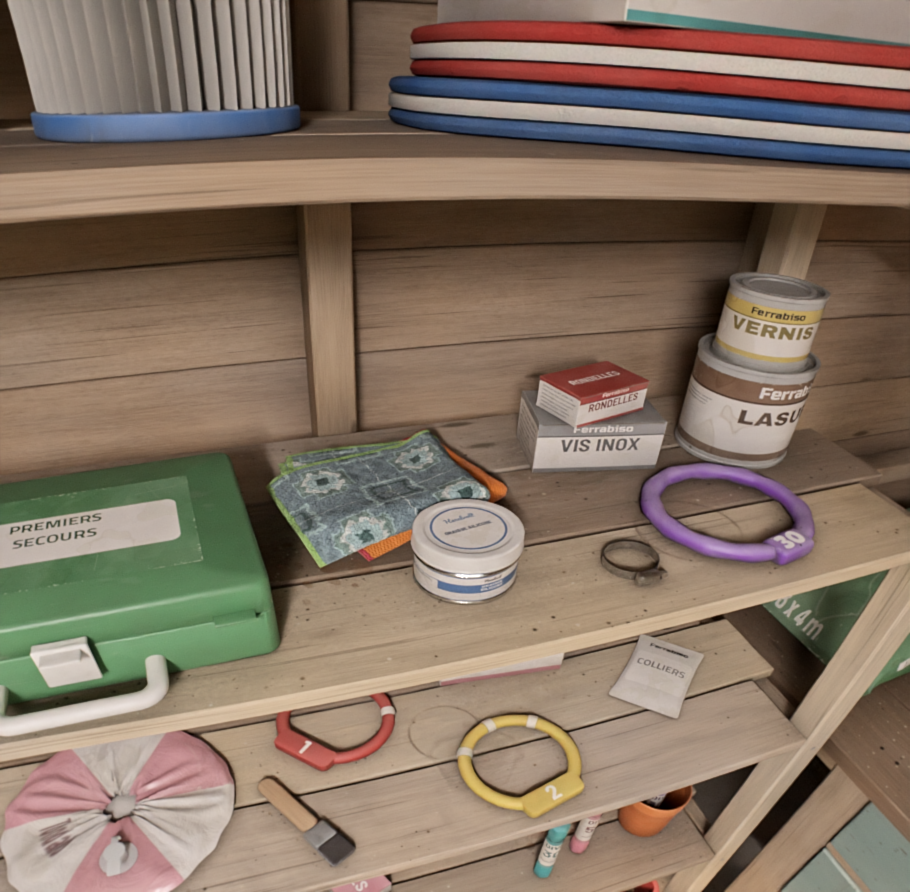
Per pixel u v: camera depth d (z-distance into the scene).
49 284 0.571
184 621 0.397
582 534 0.570
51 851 0.607
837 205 0.770
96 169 0.216
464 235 0.663
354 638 0.457
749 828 0.925
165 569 0.407
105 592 0.386
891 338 0.940
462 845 0.648
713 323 0.822
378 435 0.698
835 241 0.804
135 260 0.583
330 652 0.445
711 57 0.289
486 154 0.264
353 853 0.636
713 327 0.827
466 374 0.762
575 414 0.603
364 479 0.571
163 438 0.696
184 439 0.705
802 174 0.296
